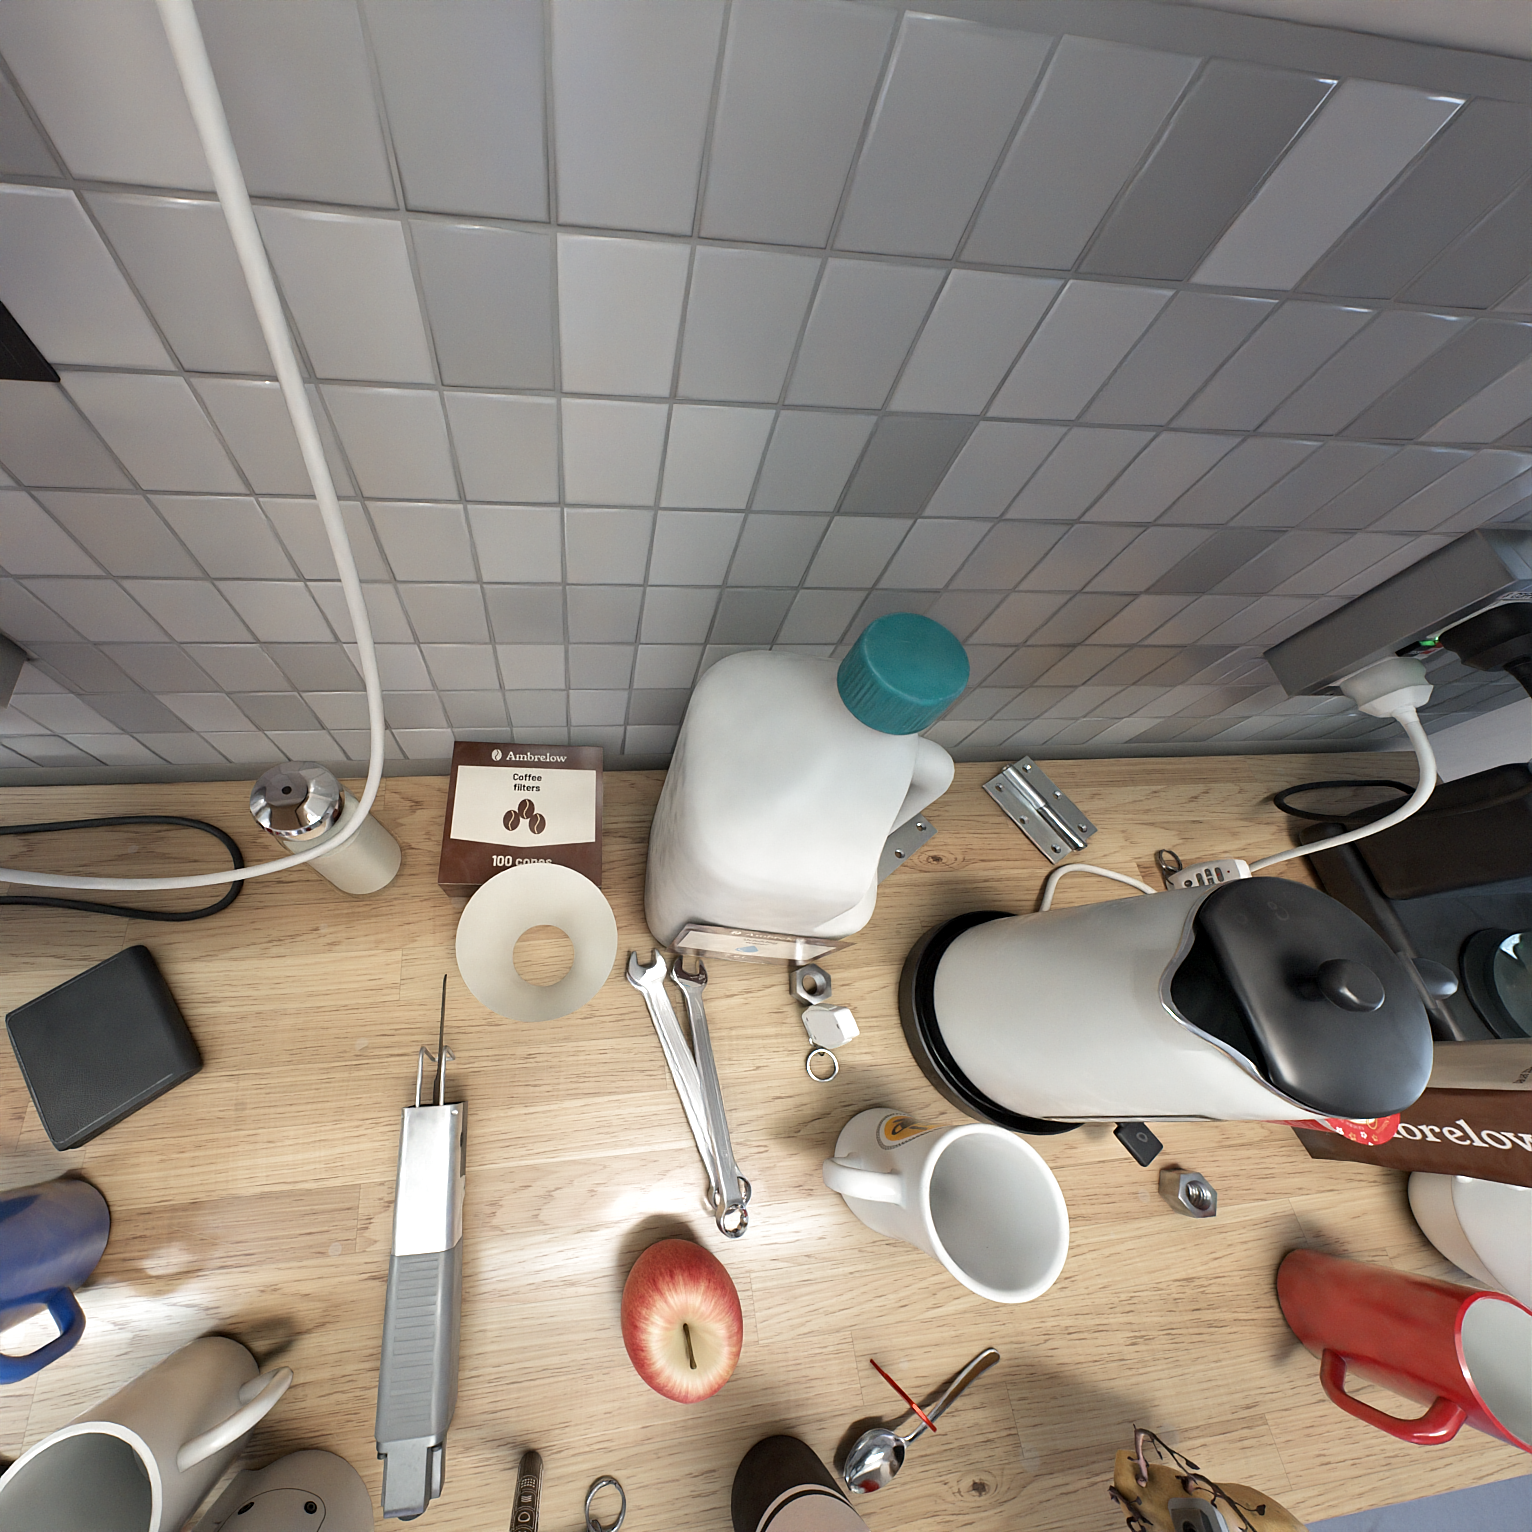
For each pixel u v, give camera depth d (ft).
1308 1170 1.472
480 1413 1.135
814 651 1.310
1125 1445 1.222
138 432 0.758
